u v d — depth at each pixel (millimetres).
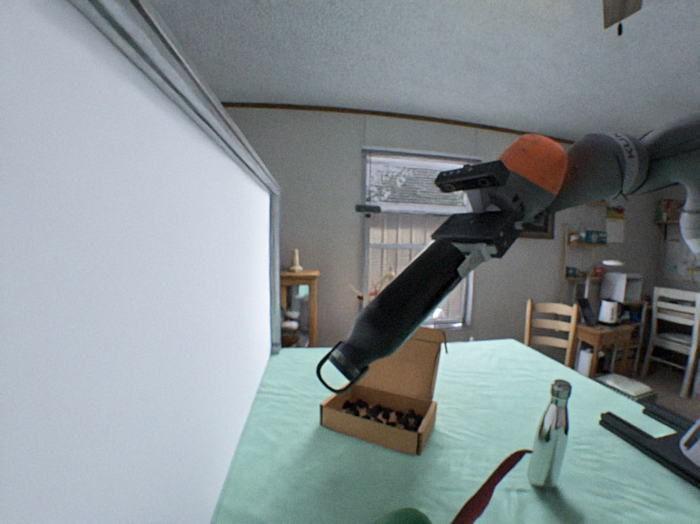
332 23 1326
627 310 2817
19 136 165
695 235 528
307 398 993
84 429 219
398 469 664
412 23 1318
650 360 2494
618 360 2513
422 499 569
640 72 1484
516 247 2496
